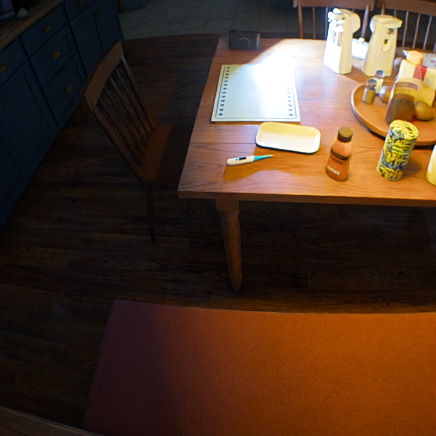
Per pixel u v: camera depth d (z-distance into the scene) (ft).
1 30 5.676
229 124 3.559
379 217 5.675
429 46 10.180
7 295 5.162
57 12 6.815
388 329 2.994
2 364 4.363
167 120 7.928
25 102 6.253
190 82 9.022
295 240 5.522
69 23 7.436
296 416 2.582
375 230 5.510
